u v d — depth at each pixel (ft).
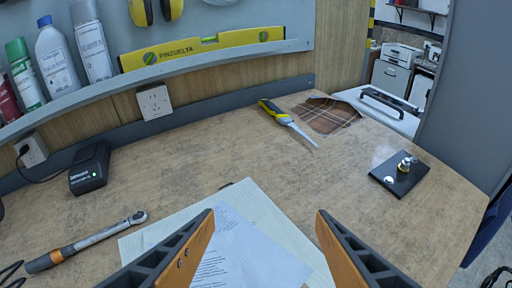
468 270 2.621
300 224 1.122
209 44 1.550
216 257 0.966
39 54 0.886
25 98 0.939
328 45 2.492
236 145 1.741
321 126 1.913
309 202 1.241
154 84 1.744
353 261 0.206
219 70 2.009
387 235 1.001
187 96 1.986
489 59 0.913
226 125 2.007
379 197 1.221
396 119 2.241
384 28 7.140
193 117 2.079
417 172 1.317
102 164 1.416
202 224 0.324
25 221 1.020
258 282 0.860
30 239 0.907
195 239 0.285
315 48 2.423
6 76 0.811
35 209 1.136
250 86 2.284
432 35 5.468
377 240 0.987
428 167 1.346
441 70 1.322
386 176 1.318
